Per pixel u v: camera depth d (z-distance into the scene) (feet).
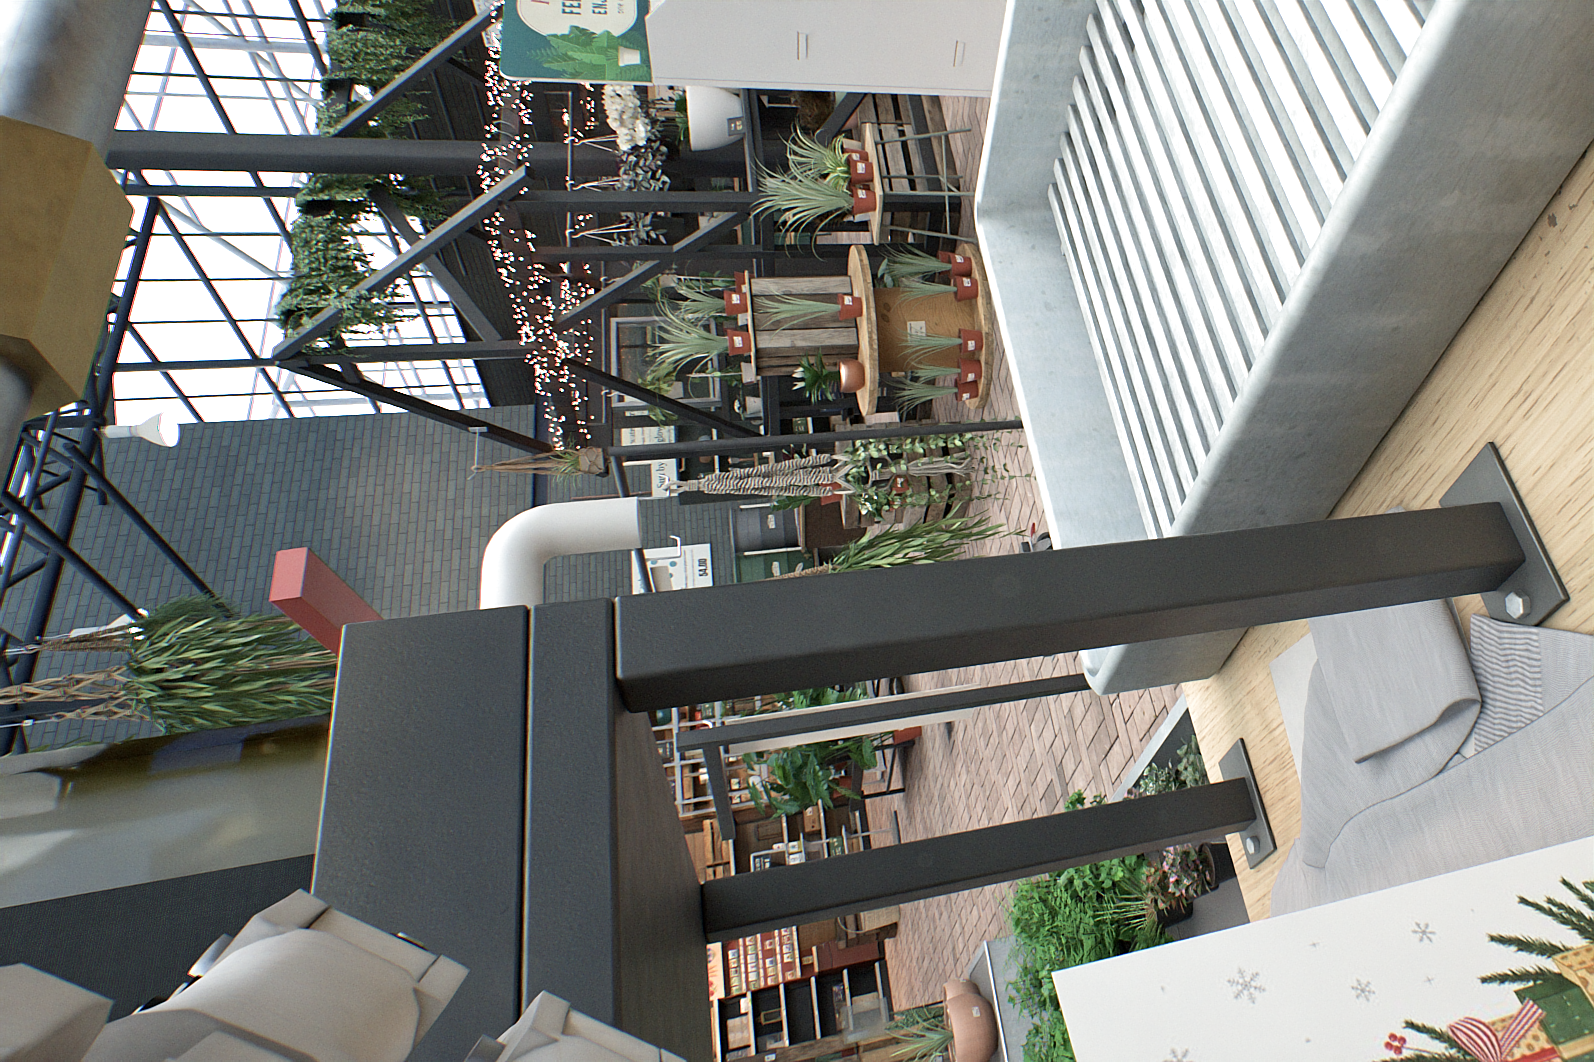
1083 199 2.454
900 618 1.027
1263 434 1.432
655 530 41.239
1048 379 2.488
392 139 18.755
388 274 16.222
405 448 40.922
